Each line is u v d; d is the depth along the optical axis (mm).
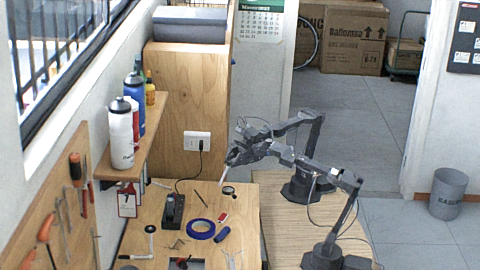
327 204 2746
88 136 1601
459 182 4055
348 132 5271
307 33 6706
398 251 3653
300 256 2367
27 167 1226
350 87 6346
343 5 6514
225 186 2558
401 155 4906
